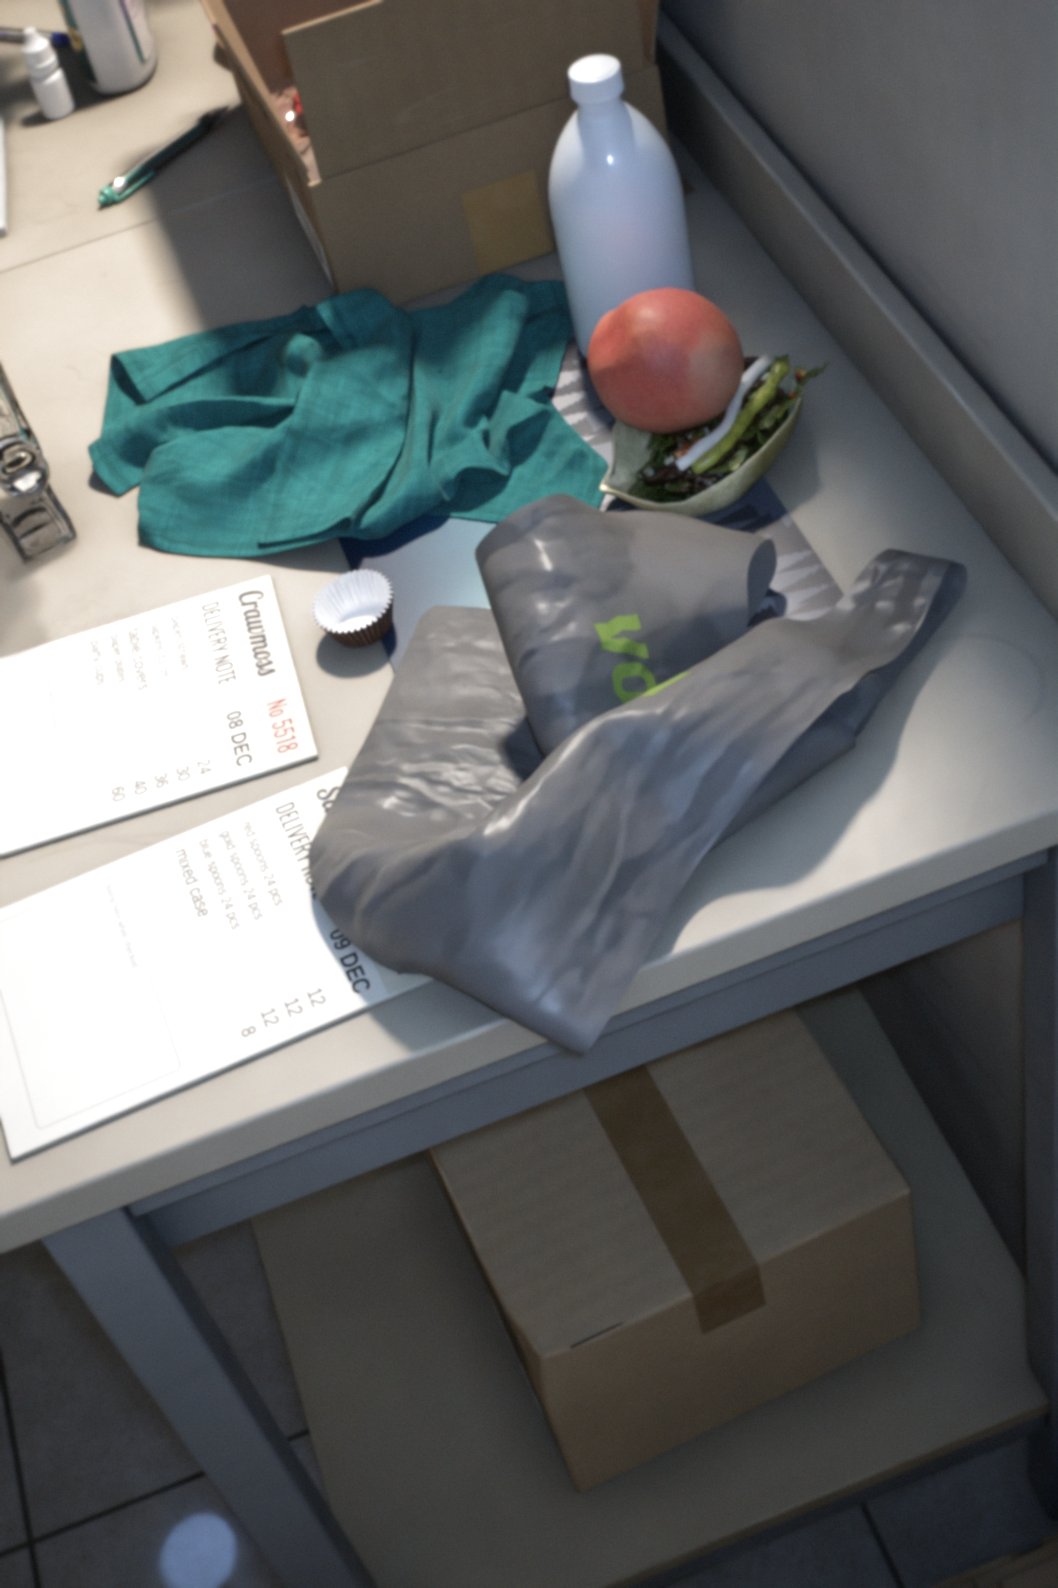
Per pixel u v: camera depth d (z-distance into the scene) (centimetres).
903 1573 163.9
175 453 122.2
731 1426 151.4
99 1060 96.3
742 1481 148.6
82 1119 94.2
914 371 111.0
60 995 99.3
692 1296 137.0
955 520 110.6
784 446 115.8
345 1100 94.3
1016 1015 144.6
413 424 120.1
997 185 96.9
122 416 129.4
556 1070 107.6
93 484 125.7
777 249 126.7
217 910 101.1
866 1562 165.0
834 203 119.9
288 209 142.3
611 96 112.7
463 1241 165.3
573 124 114.7
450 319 126.3
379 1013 95.7
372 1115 100.4
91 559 121.0
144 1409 184.8
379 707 108.8
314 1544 126.3
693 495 114.5
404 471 118.0
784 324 124.3
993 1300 154.3
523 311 124.4
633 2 122.7
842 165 116.2
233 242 140.8
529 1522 149.3
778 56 120.0
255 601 115.6
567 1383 138.8
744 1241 138.6
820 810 99.1
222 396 127.3
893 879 96.3
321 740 108.0
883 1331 151.6
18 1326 192.6
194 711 110.6
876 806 98.6
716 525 113.4
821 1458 148.7
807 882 96.4
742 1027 150.0
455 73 122.2
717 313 111.7
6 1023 98.7
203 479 120.6
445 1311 161.5
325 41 117.4
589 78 112.0
